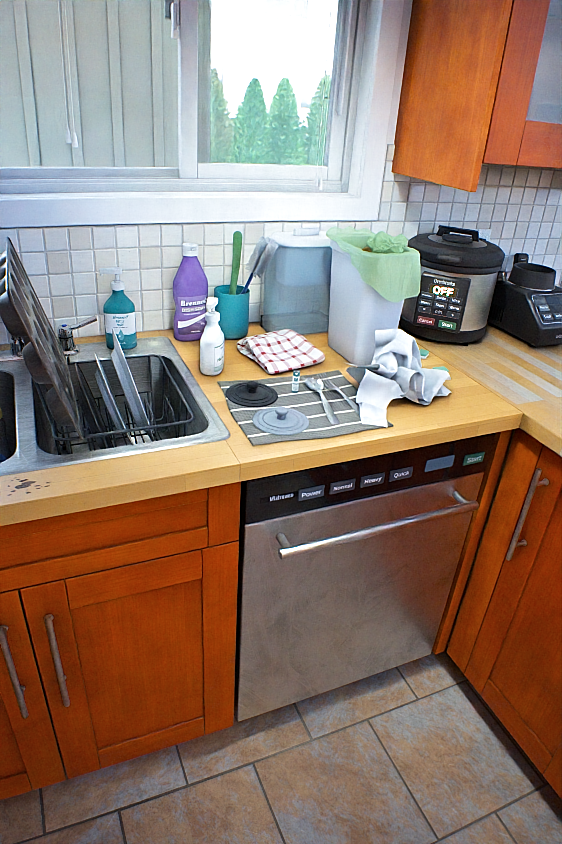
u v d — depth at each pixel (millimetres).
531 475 1259
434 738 1528
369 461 1161
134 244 1369
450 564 1460
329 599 1328
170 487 952
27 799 1314
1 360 1257
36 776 1213
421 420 1164
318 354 1353
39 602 994
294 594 1270
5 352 1281
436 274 1459
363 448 1085
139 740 1291
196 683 1282
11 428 1285
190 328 1426
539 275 1566
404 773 1439
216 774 1409
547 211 1821
